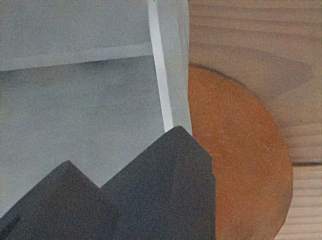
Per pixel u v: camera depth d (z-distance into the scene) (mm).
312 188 309
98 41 285
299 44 280
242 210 266
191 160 59
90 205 54
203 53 286
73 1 279
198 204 52
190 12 279
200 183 56
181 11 195
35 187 61
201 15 279
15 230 51
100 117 214
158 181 55
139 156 68
